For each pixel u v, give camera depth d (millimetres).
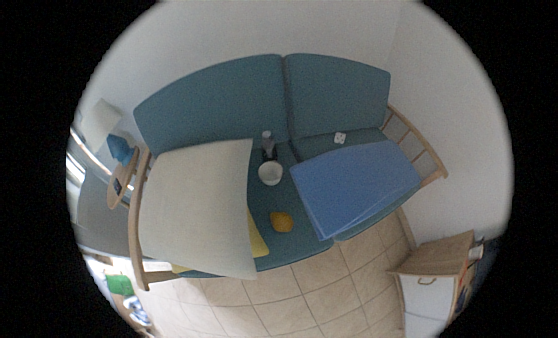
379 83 457
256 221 410
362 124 618
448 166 343
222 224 211
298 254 359
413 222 648
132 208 213
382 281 544
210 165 259
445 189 378
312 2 146
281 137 536
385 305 412
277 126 496
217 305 446
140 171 289
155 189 212
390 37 267
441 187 408
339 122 569
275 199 452
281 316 453
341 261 662
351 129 628
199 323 294
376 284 540
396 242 692
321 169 473
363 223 409
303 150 569
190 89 280
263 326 392
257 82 355
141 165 304
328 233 366
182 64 258
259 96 393
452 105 202
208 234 191
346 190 439
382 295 475
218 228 204
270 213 405
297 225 408
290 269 642
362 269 619
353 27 265
